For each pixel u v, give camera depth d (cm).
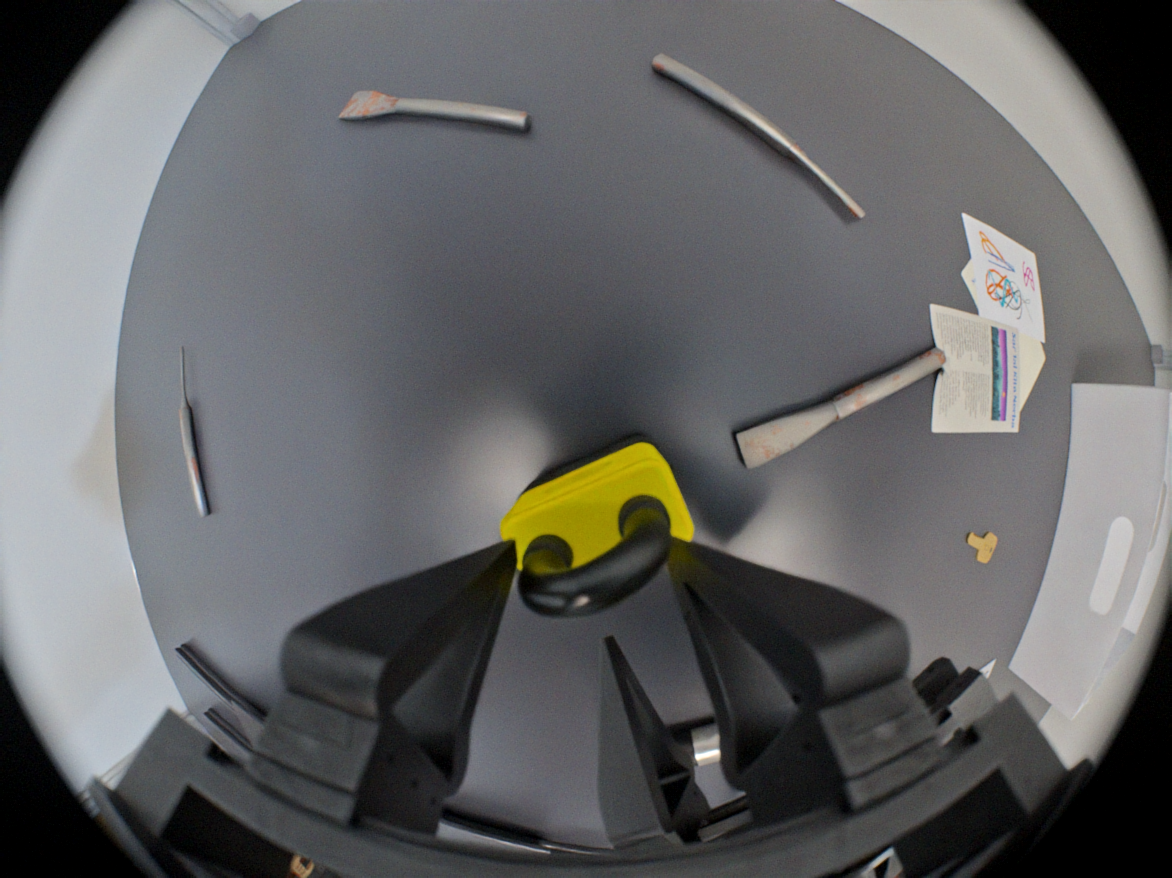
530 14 14.9
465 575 7.9
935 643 17.2
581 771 20.8
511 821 22.7
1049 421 14.1
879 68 12.6
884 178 14.4
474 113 15.3
